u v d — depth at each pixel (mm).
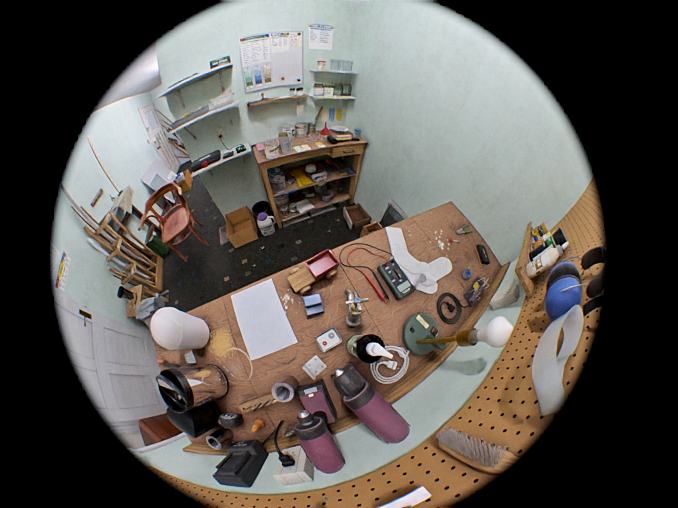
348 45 578
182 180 1941
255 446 201
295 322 484
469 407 126
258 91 780
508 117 232
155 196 1026
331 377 397
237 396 347
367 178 1553
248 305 498
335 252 610
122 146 629
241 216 1728
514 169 363
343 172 1525
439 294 541
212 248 1613
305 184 1419
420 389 309
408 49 355
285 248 1648
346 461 151
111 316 516
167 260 1499
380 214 1630
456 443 65
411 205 1189
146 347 785
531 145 203
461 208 786
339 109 1212
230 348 422
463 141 557
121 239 747
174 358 364
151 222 1450
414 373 395
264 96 843
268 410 337
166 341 250
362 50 581
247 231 1515
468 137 515
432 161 824
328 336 466
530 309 180
